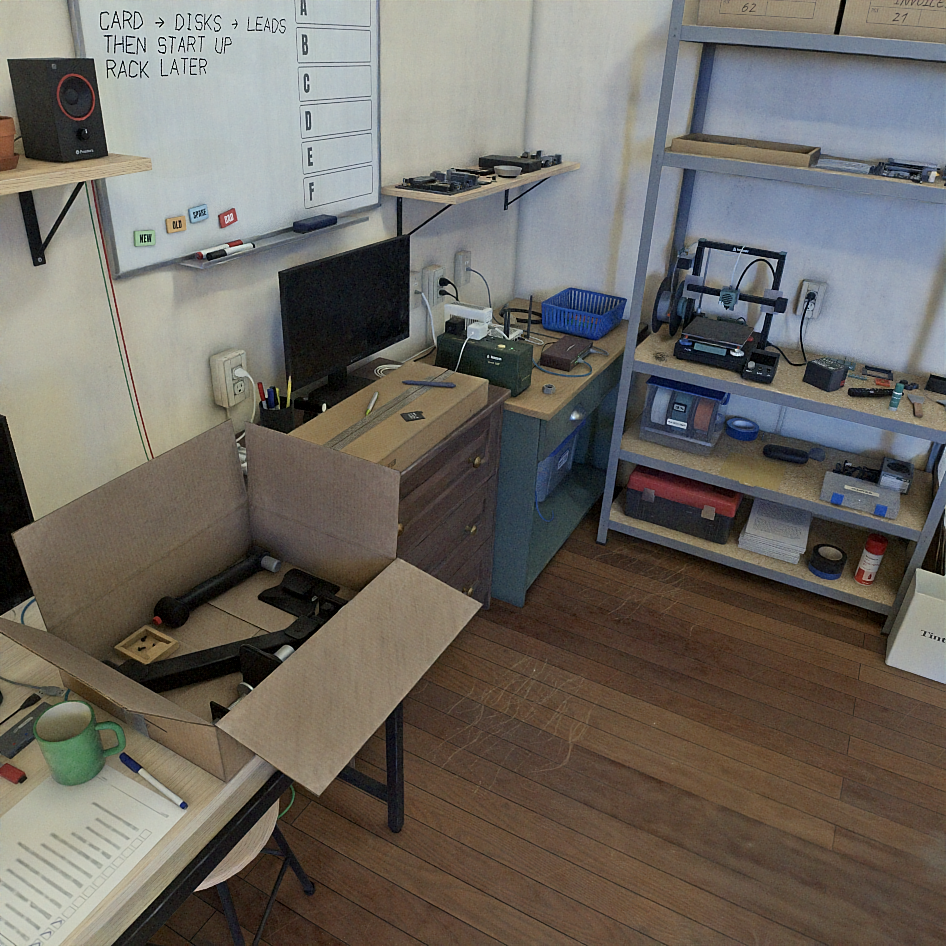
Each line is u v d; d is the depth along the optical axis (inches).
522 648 96.46
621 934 65.32
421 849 71.79
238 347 73.74
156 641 52.54
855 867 71.36
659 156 89.26
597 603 104.75
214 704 44.96
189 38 58.47
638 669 93.99
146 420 66.11
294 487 57.11
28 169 44.44
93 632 49.72
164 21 56.08
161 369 66.05
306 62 70.37
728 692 91.11
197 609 55.94
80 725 44.07
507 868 70.45
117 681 40.60
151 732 45.11
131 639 51.86
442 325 108.47
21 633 40.85
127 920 40.28
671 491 109.86
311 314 73.65
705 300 112.54
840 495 96.58
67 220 54.37
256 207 70.09
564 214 117.22
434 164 95.25
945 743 84.98
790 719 87.65
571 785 78.83
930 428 87.62
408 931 64.88
